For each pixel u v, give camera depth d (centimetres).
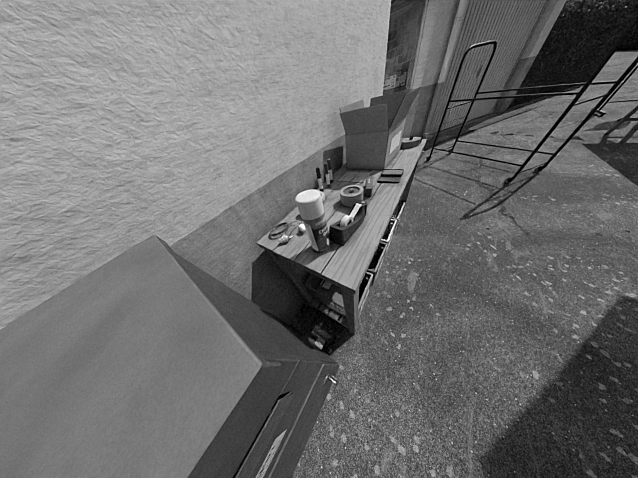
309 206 31.1
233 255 52.6
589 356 65.1
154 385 10.4
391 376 76.3
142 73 25.8
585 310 76.4
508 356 71.6
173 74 28.8
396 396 70.9
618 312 72.6
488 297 91.2
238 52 36.3
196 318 13.6
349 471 58.7
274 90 46.9
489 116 350.4
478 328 81.9
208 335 12.3
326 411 72.3
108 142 25.1
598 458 48.1
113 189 27.1
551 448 52.0
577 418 54.9
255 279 65.0
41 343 14.7
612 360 62.5
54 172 21.8
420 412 65.7
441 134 327.7
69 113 21.4
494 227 126.3
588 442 50.8
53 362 13.0
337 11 57.4
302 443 51.2
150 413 9.3
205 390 9.7
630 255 88.6
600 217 110.8
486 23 232.6
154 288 17.4
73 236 24.9
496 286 94.5
